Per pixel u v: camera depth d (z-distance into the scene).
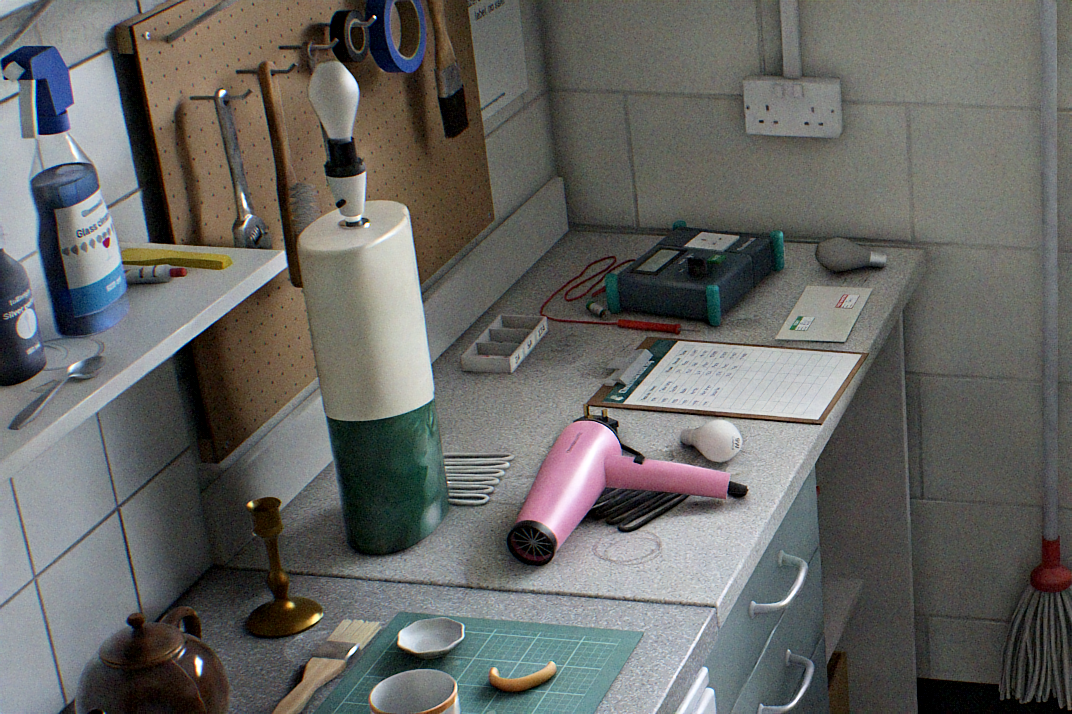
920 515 3.545
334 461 2.415
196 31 2.293
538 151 3.305
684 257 3.130
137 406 2.257
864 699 3.665
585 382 2.875
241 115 2.394
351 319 2.319
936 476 3.508
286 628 2.289
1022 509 3.507
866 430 3.436
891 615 3.581
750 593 2.553
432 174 2.888
